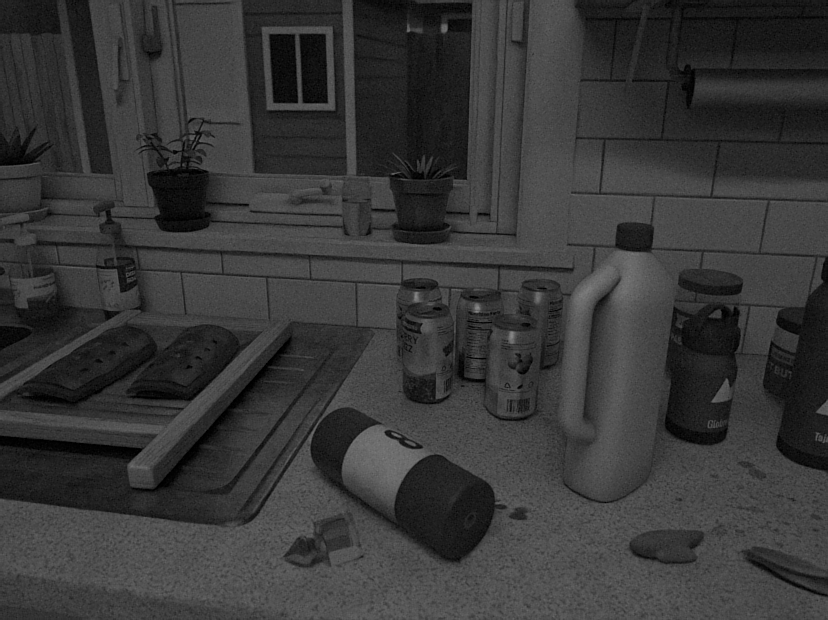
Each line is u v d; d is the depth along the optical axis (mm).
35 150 1159
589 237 1011
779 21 877
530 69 949
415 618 525
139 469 671
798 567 553
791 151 925
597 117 955
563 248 1014
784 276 980
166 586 556
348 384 921
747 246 975
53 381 810
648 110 940
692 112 931
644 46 915
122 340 922
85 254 1175
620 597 547
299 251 1090
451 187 1046
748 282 991
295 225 1183
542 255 1022
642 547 584
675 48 821
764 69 812
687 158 951
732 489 691
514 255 1029
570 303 589
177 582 560
